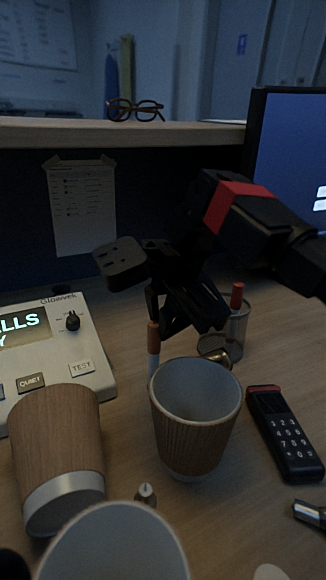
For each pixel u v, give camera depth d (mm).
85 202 769
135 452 424
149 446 432
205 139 604
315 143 687
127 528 270
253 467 413
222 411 410
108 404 490
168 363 405
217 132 609
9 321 515
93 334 533
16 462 345
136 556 279
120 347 606
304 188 727
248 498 381
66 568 255
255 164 641
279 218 276
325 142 698
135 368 558
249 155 636
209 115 3178
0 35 4359
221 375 404
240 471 407
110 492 381
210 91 3091
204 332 359
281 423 439
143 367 561
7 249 736
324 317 719
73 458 328
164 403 420
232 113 2908
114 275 315
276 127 626
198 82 3075
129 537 274
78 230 789
